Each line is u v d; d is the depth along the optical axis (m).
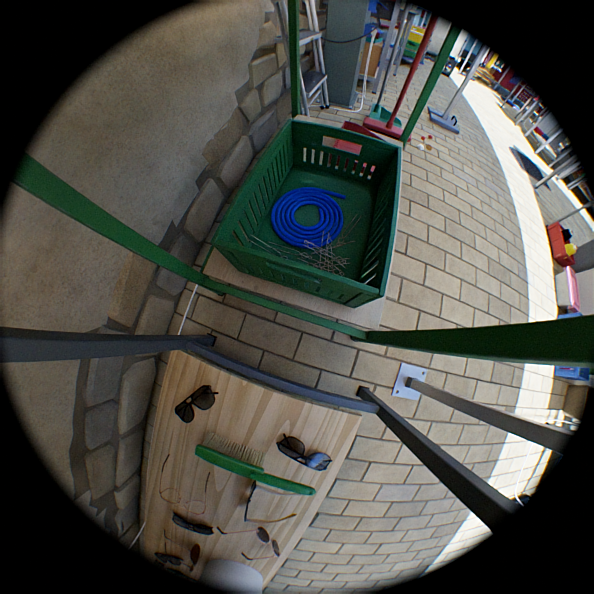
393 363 0.565
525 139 1.065
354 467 0.485
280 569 0.335
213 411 0.366
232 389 0.379
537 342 0.068
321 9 0.408
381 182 0.458
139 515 0.378
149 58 0.143
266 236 0.455
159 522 0.261
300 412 0.368
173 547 0.231
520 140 1.027
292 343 0.585
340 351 0.578
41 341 0.093
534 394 0.487
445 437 0.491
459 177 0.760
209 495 0.308
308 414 0.367
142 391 0.472
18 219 0.091
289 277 0.361
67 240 0.187
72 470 0.164
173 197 0.417
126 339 0.233
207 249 0.659
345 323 0.597
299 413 0.367
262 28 0.290
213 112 0.385
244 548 0.256
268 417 0.365
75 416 0.218
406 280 0.631
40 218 0.126
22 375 0.111
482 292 0.613
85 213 0.133
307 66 0.700
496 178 0.788
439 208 0.701
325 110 0.868
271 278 0.423
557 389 0.470
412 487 0.446
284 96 0.692
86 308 0.256
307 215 0.468
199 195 0.524
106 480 0.264
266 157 0.337
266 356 0.576
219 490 0.314
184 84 0.252
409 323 0.593
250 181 0.320
